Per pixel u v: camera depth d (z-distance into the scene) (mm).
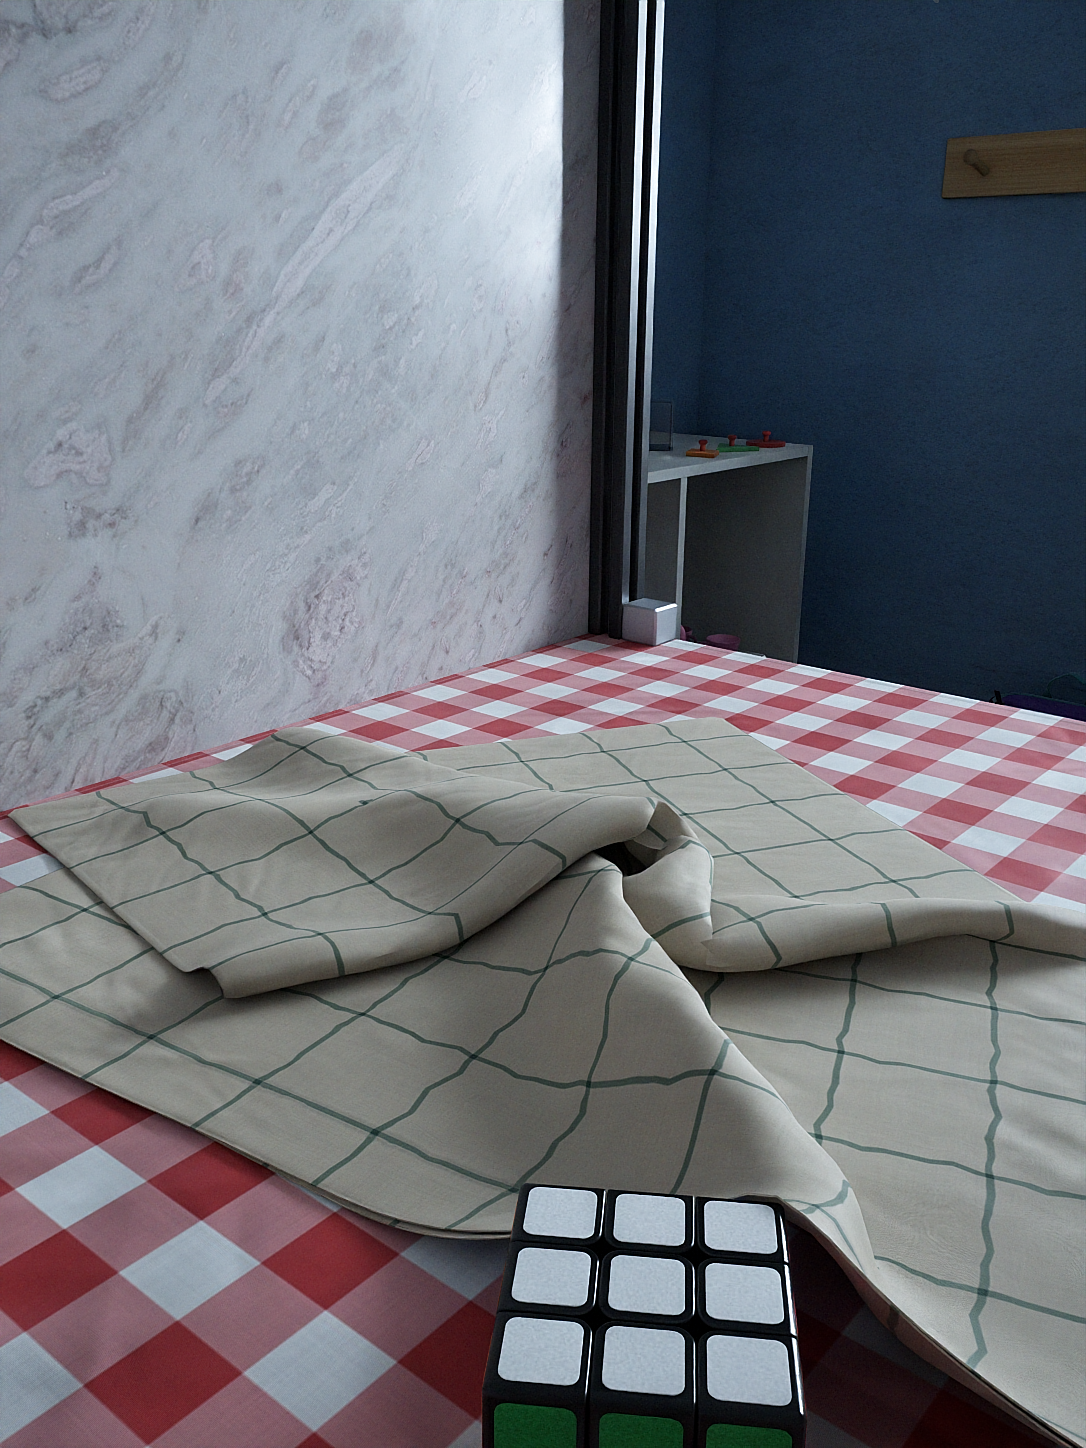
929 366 2246
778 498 2195
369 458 751
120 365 618
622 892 465
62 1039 428
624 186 841
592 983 418
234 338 664
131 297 615
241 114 641
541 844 500
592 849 502
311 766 642
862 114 2222
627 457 894
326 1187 359
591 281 872
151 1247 340
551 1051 416
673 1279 251
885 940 472
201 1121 387
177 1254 337
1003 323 2149
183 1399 294
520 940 479
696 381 2544
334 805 581
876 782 665
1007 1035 436
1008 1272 331
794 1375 230
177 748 689
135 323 620
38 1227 347
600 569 929
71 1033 432
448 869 530
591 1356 236
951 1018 445
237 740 718
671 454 2014
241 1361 304
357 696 783
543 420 863
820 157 2287
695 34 2319
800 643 2540
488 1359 234
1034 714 775
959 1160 373
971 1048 428
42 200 574
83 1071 411
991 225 2127
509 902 486
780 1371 231
